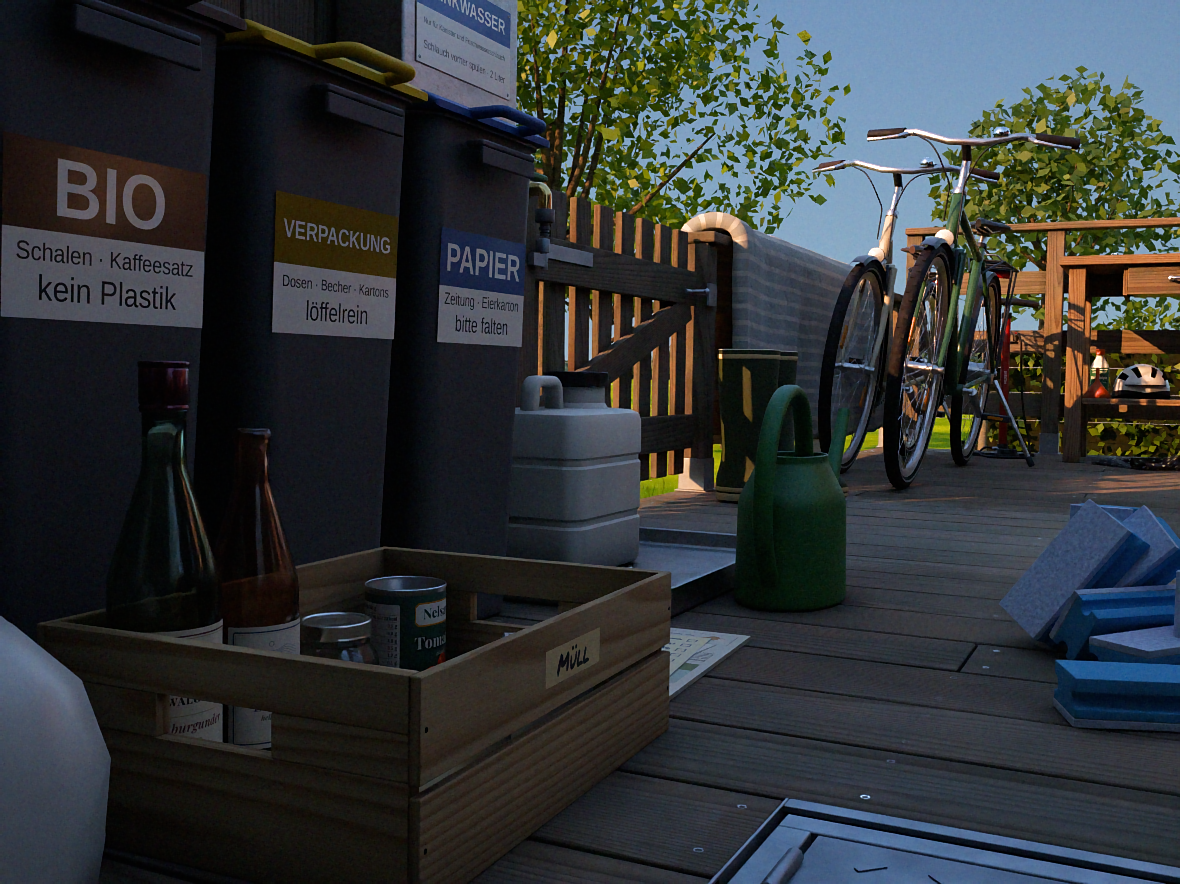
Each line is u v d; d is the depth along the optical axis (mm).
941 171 3848
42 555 871
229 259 1065
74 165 870
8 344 834
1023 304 4828
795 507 1533
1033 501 3028
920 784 891
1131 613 1257
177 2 931
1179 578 1213
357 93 1117
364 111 1126
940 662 1278
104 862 729
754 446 2831
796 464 1563
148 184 932
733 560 1714
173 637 733
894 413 3017
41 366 858
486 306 1406
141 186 926
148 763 732
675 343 3045
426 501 1334
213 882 705
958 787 886
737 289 3175
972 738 1008
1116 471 4110
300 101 1086
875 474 3813
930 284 4628
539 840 779
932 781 898
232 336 1071
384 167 1208
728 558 1912
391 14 1747
